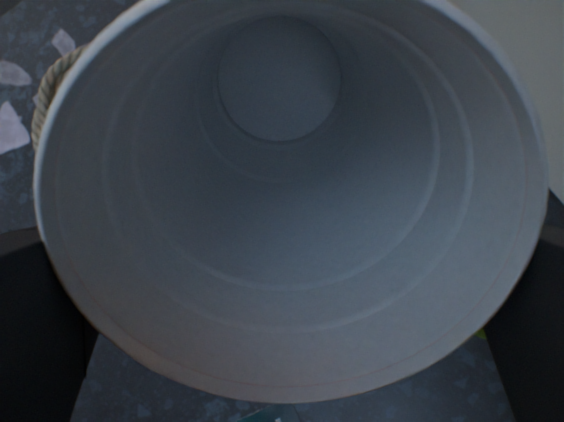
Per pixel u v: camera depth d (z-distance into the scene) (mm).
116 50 57
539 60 284
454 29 54
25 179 433
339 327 97
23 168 435
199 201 120
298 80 162
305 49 157
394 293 94
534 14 263
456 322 81
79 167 71
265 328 98
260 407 377
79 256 76
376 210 113
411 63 79
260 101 166
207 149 141
